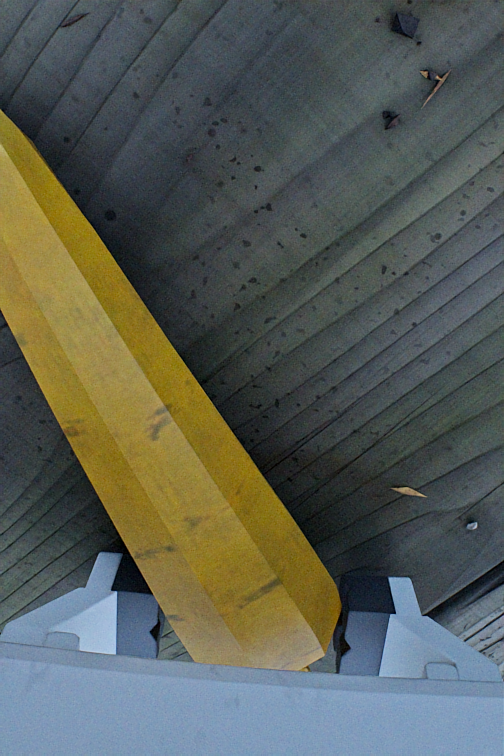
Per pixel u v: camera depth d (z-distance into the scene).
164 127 0.130
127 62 0.125
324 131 0.130
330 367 0.154
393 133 0.131
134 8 0.120
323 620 0.154
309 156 0.133
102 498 0.140
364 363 0.153
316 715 0.115
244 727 0.111
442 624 0.192
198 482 0.137
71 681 0.117
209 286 0.145
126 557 0.170
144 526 0.140
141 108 0.129
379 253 0.142
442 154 0.132
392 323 0.149
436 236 0.140
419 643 0.150
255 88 0.127
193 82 0.126
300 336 0.150
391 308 0.147
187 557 0.140
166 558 0.142
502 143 0.131
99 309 0.126
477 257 0.142
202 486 0.137
